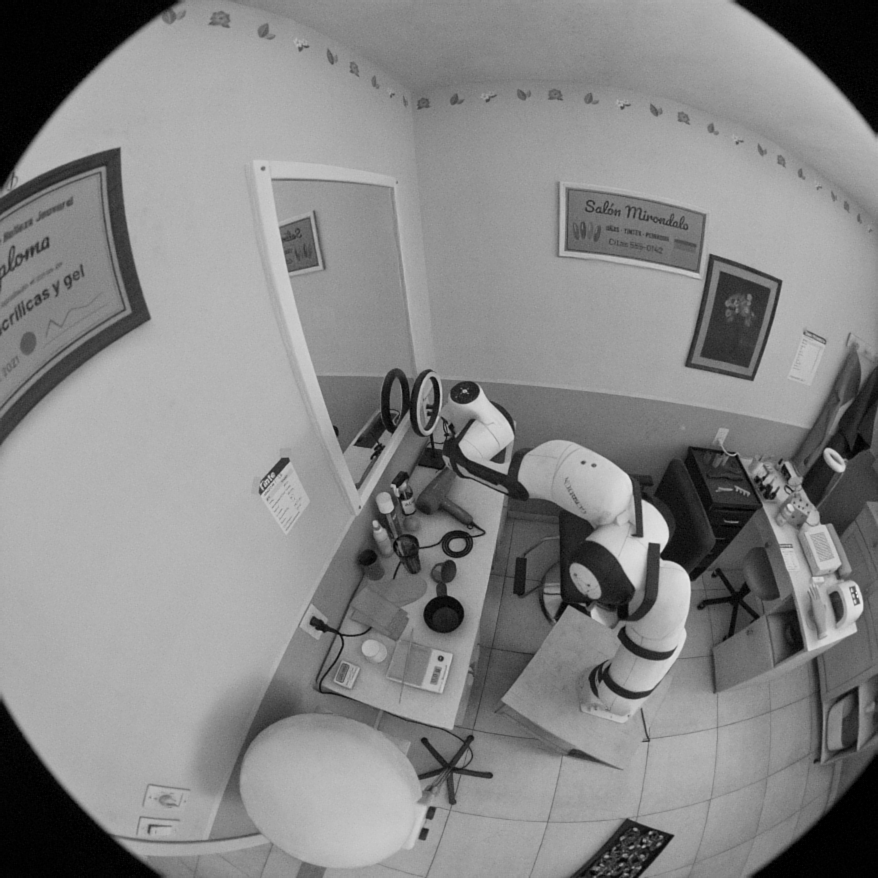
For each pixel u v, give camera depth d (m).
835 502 1.127
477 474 0.618
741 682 0.770
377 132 0.617
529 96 0.635
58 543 0.139
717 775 0.550
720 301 0.911
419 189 0.974
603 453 1.568
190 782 0.187
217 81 0.148
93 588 0.180
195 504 0.373
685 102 0.436
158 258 0.240
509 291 1.179
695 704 0.938
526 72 0.533
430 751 0.969
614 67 0.385
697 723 0.849
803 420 1.030
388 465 1.092
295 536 0.626
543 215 0.948
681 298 0.978
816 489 1.100
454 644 0.760
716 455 1.278
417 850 0.554
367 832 0.206
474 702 1.193
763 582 0.979
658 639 0.377
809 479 1.146
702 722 0.842
